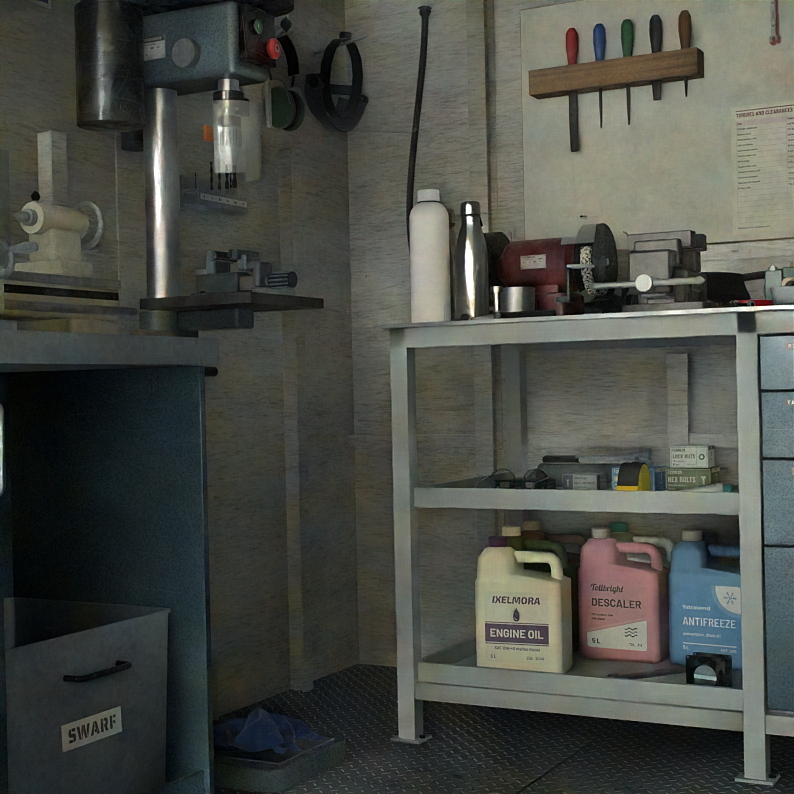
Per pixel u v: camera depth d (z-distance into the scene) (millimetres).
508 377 3384
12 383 2461
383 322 3628
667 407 3190
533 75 3322
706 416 3221
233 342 3183
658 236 2564
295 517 3354
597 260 2952
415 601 2855
